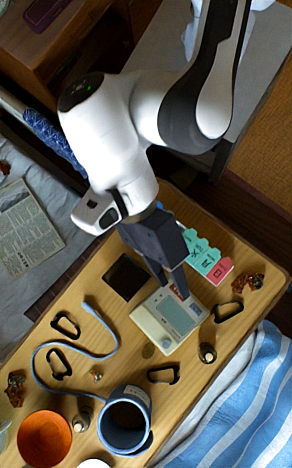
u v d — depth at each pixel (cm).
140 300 107.2
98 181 61.9
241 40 57.2
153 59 134.0
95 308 107.7
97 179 61.8
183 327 100.3
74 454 104.6
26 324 145.5
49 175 150.4
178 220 108.5
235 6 55.3
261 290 105.4
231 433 136.1
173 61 133.5
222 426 135.6
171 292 102.6
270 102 187.5
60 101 57.8
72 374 106.5
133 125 61.2
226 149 137.2
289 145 185.0
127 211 62.8
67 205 148.8
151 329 99.6
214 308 105.1
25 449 102.0
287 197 182.8
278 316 178.2
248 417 136.4
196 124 54.2
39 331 108.1
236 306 105.4
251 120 173.1
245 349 139.7
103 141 57.3
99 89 55.2
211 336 105.1
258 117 187.2
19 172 150.8
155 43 134.4
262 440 125.1
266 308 104.9
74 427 95.4
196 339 105.3
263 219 182.5
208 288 106.3
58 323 108.0
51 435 104.6
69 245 147.3
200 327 105.5
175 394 104.3
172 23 134.7
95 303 107.9
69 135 58.2
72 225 148.0
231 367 139.6
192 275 106.9
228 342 104.7
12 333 145.3
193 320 101.3
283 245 180.9
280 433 122.7
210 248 104.4
